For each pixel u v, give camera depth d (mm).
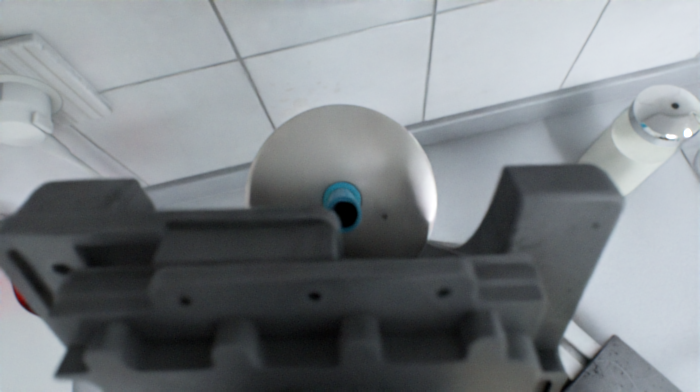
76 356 75
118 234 76
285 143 166
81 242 77
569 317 106
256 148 460
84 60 308
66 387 434
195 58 329
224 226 78
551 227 86
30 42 277
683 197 477
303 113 165
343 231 119
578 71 460
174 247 74
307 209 78
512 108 487
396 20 338
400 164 168
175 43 312
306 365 73
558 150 507
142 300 74
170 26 298
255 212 78
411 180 169
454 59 397
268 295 69
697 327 432
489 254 101
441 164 512
